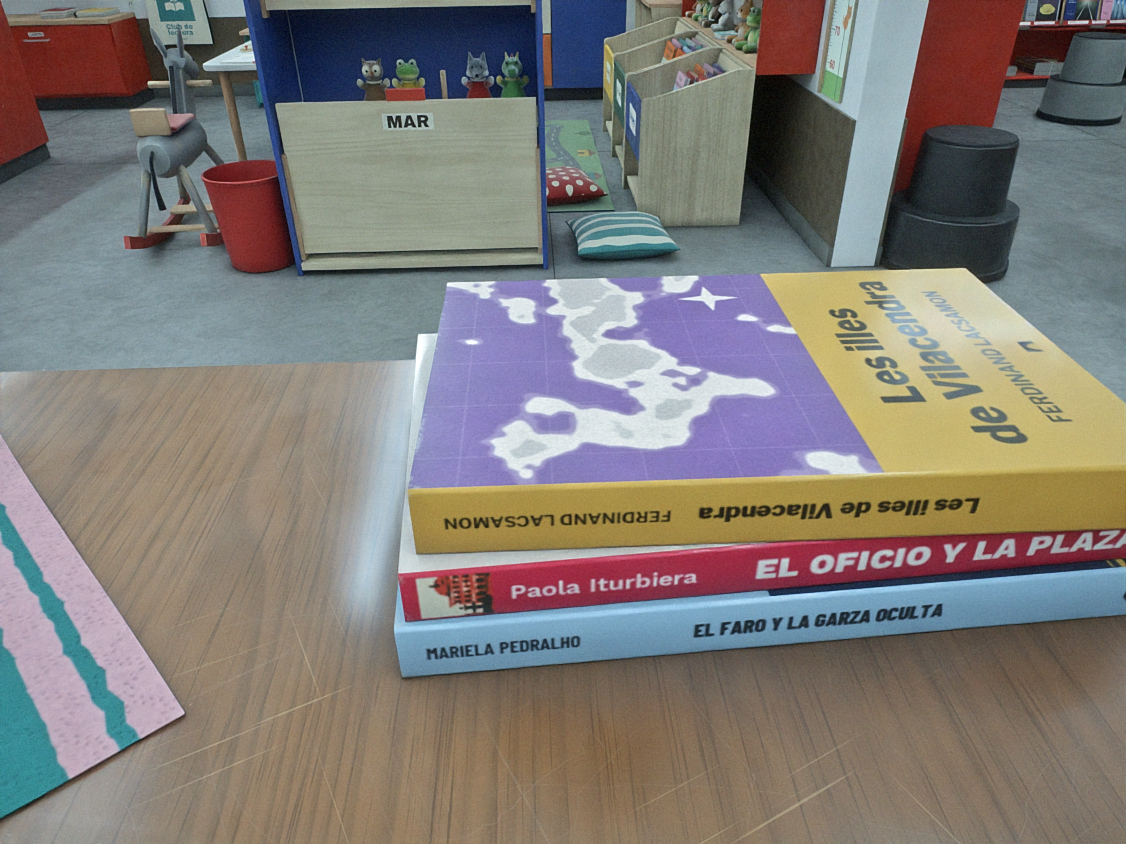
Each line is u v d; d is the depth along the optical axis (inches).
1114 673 8.32
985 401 8.73
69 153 168.59
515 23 108.38
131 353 91.49
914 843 6.85
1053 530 8.10
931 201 102.88
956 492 7.78
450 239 109.24
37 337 95.31
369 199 105.91
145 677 8.39
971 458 7.85
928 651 8.60
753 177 144.53
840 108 104.83
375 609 9.23
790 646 8.68
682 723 7.89
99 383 13.77
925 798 7.19
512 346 9.96
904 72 96.86
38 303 103.65
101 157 165.44
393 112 100.18
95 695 8.21
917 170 104.29
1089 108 174.39
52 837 7.00
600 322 10.48
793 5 108.70
